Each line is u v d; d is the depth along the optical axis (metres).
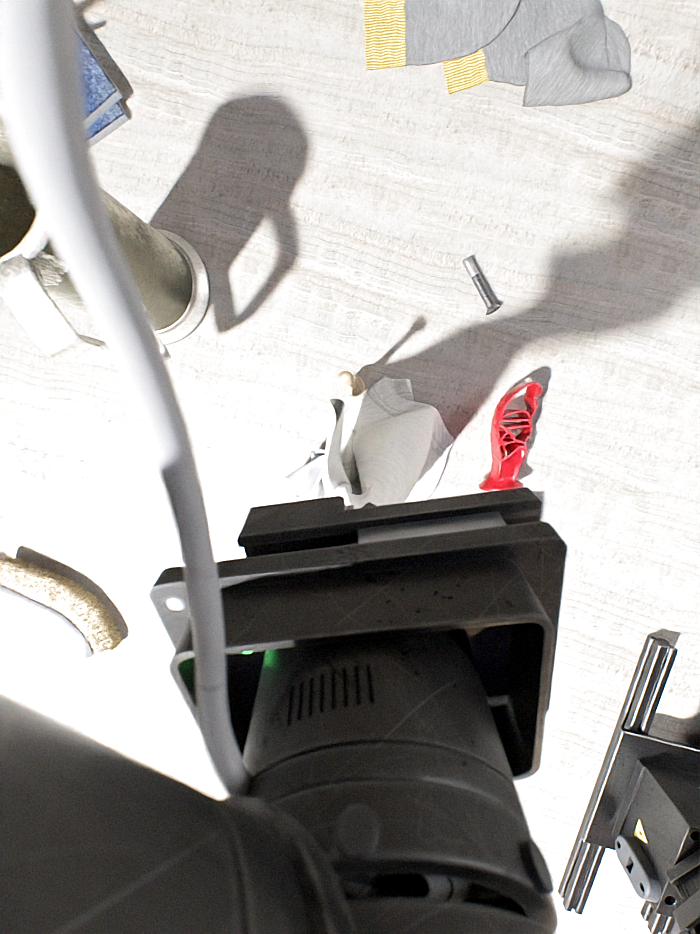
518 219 0.379
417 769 0.062
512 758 0.110
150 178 0.400
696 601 0.412
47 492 0.452
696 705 0.426
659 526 0.405
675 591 0.412
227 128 0.389
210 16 0.378
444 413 0.407
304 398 0.417
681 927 0.309
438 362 0.402
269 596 0.096
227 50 0.380
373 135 0.380
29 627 0.476
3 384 0.440
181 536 0.057
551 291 0.385
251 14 0.375
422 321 0.398
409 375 0.405
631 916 0.463
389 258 0.393
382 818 0.056
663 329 0.382
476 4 0.351
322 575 0.099
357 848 0.052
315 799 0.060
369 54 0.369
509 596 0.085
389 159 0.381
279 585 0.099
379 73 0.373
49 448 0.445
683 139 0.361
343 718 0.070
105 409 0.435
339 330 0.405
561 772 0.447
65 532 0.457
